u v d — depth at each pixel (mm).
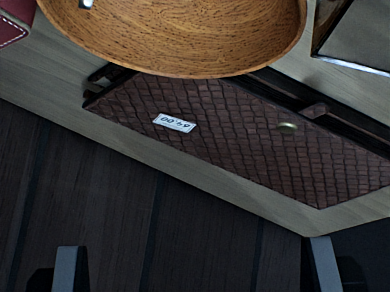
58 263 247
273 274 790
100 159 715
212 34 499
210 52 499
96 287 686
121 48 497
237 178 731
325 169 645
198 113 601
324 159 632
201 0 498
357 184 658
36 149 684
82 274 245
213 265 755
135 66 499
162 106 599
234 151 640
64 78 633
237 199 765
